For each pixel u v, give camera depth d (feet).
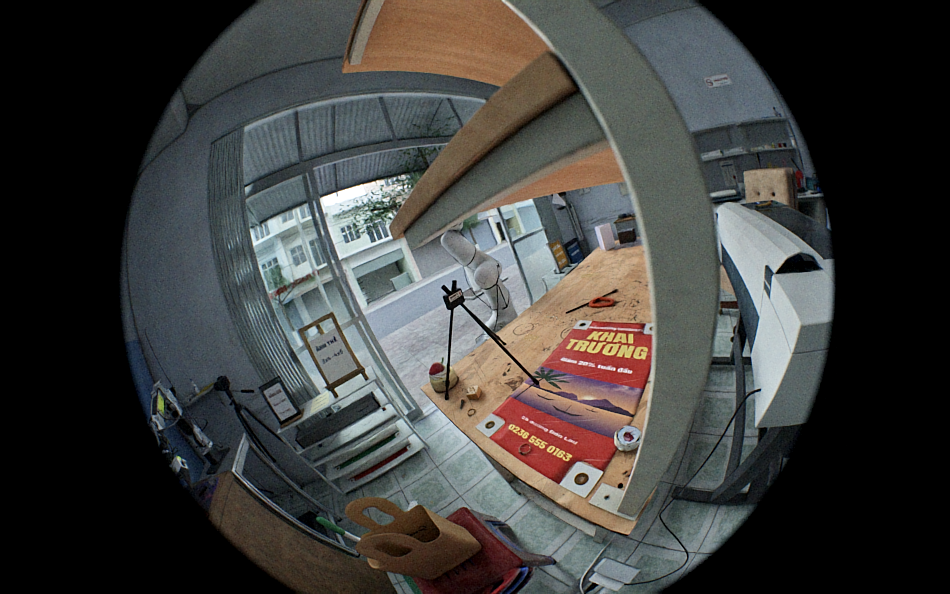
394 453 3.688
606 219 8.484
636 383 0.922
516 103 0.189
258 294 2.948
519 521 1.768
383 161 9.421
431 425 4.679
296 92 2.919
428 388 1.788
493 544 0.900
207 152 1.476
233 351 2.394
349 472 3.022
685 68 2.077
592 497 0.470
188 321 1.531
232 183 2.319
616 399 0.907
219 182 2.035
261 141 3.571
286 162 5.316
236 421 1.991
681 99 3.166
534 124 0.201
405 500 2.524
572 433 0.852
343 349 3.398
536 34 0.620
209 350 1.912
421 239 0.569
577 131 0.170
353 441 3.103
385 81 4.575
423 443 3.833
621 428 0.674
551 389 1.239
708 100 2.223
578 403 1.026
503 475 2.088
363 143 7.357
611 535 0.950
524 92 0.173
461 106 8.089
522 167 0.245
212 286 2.144
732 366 1.851
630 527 0.252
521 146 0.230
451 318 1.570
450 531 0.844
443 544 0.699
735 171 2.806
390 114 6.641
